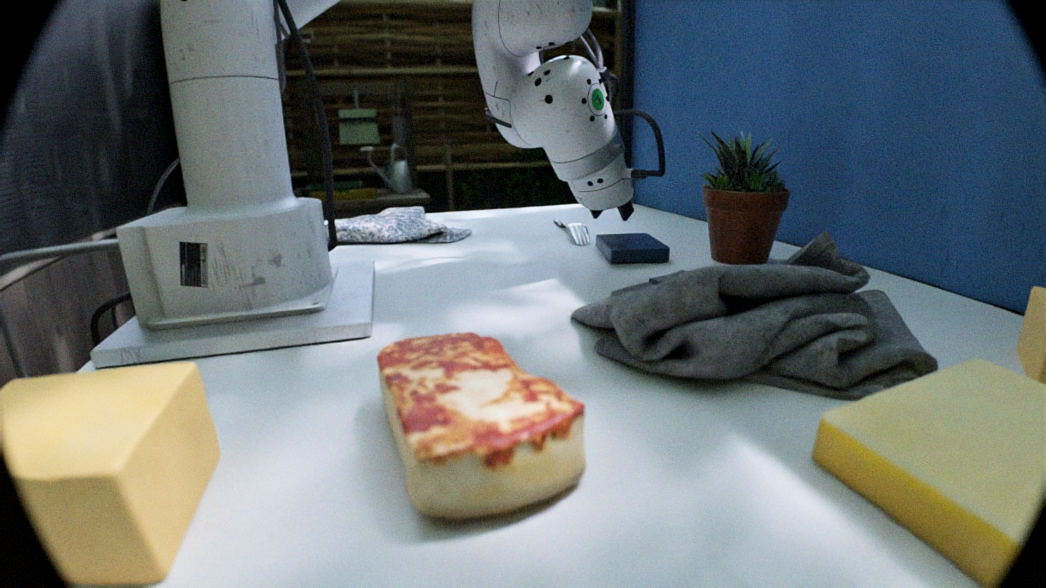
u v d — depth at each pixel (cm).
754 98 63.6
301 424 23.6
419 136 274.6
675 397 25.5
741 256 49.9
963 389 20.1
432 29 259.5
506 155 293.7
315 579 14.7
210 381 27.8
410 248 61.8
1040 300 24.7
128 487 13.0
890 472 16.1
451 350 23.7
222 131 32.2
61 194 133.6
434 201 286.8
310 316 34.6
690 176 79.5
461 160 287.0
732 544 15.9
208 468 19.1
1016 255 35.2
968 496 13.6
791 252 56.0
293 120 251.5
